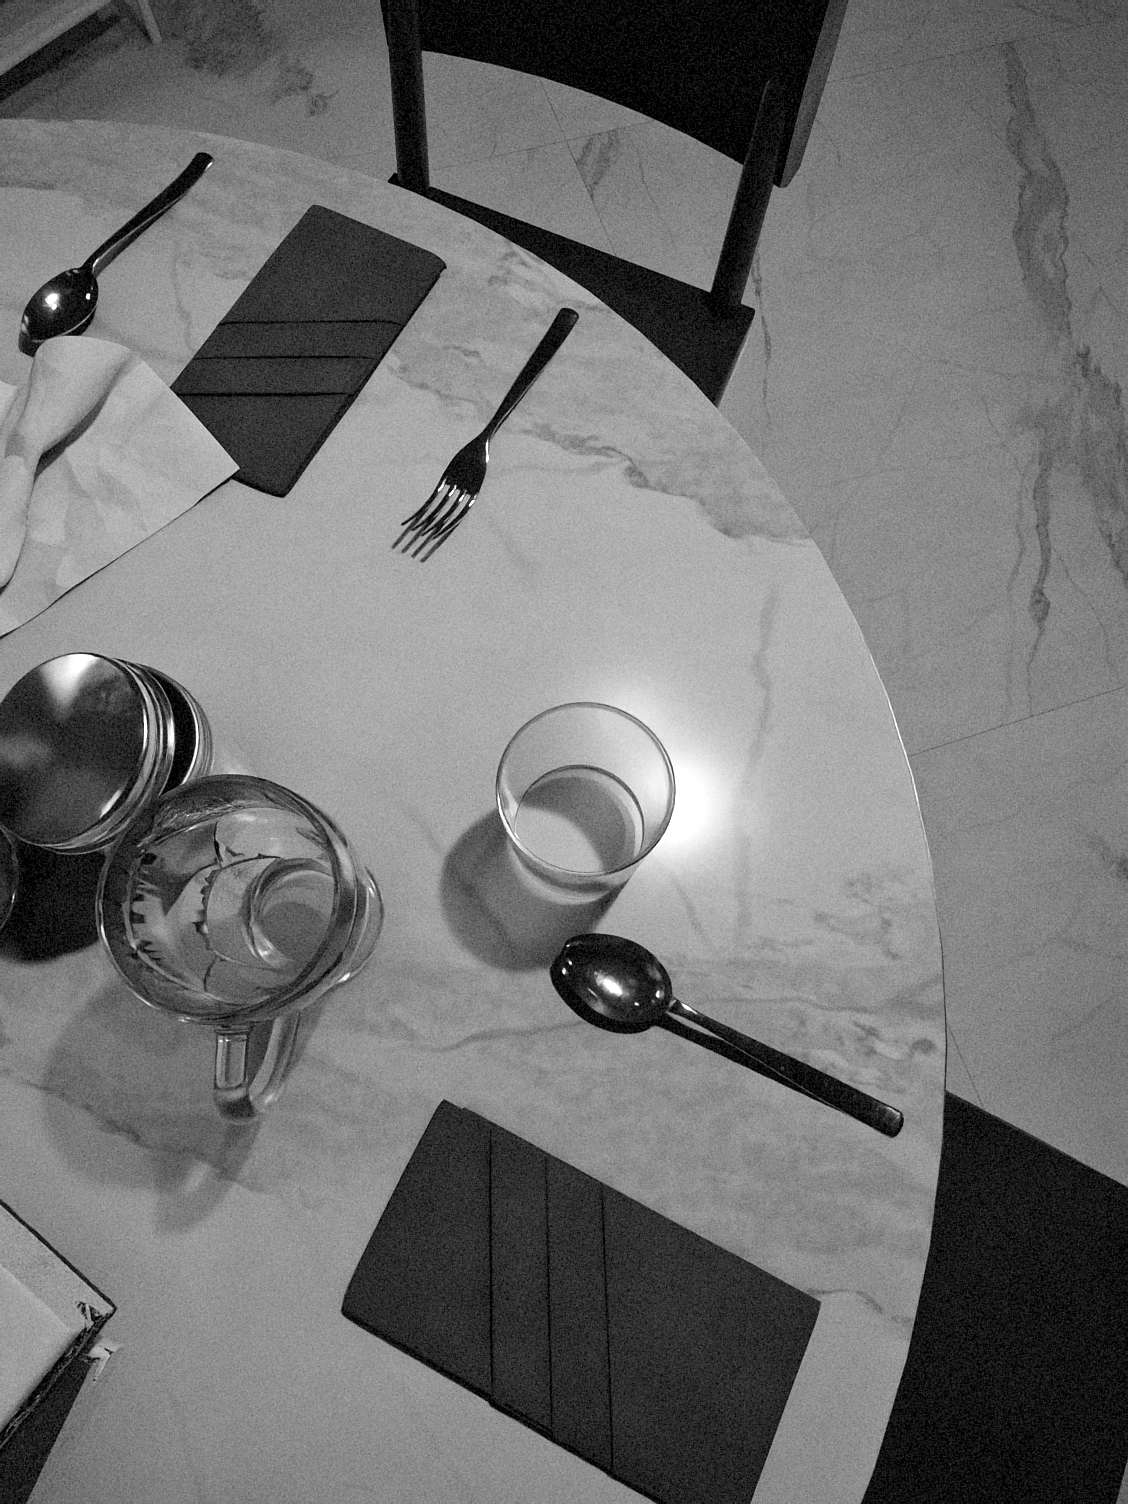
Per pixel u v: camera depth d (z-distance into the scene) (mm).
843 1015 500
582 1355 440
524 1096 484
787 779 541
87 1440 433
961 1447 677
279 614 565
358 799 531
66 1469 428
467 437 607
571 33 855
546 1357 441
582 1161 475
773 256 1618
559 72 894
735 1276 452
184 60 1725
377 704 549
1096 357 1569
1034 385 1548
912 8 1817
